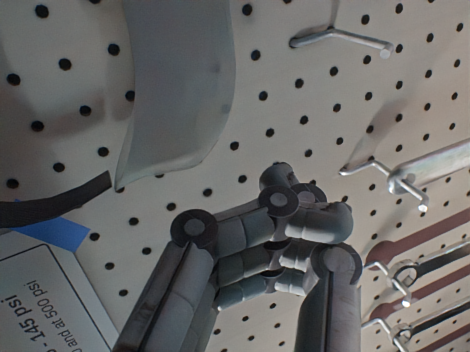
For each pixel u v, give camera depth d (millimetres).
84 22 195
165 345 97
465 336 471
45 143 213
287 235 130
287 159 272
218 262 133
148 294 107
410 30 261
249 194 273
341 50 250
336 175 293
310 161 279
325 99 261
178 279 107
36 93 201
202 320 125
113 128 222
